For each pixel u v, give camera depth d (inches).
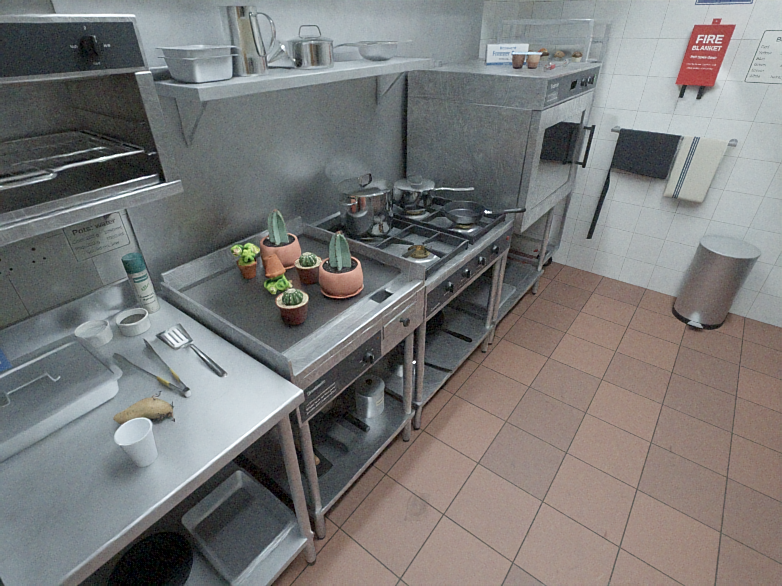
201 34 52.27
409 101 86.97
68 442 38.08
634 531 65.70
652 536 65.05
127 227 53.10
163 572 53.57
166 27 49.01
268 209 69.13
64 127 44.17
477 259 74.98
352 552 63.48
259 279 61.89
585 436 80.70
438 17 87.65
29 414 37.72
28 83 31.95
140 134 37.88
